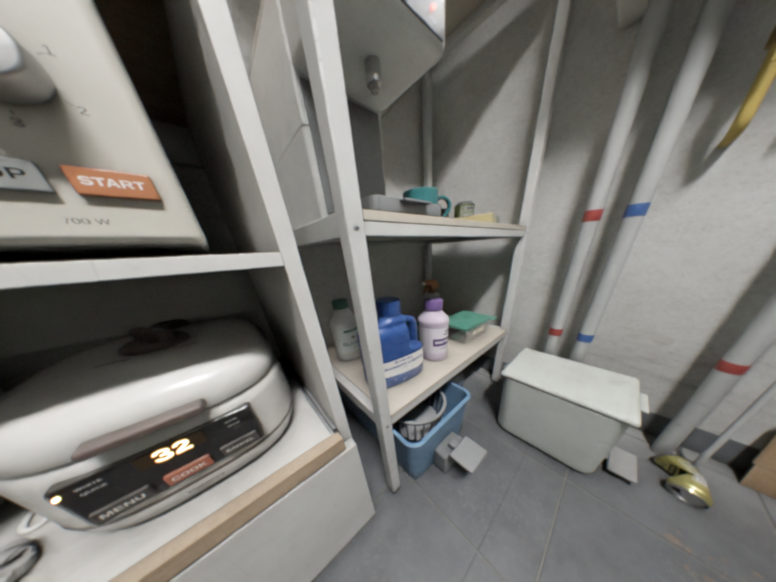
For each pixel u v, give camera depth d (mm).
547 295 684
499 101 598
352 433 679
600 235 544
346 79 290
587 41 453
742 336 401
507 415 618
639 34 368
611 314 583
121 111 124
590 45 452
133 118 128
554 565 376
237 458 249
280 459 281
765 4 322
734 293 430
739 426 426
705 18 321
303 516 296
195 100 238
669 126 374
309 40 170
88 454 157
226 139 198
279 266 223
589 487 492
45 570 190
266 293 376
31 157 110
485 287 837
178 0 157
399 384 487
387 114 637
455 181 774
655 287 506
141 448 188
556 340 642
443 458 511
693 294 468
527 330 773
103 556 197
